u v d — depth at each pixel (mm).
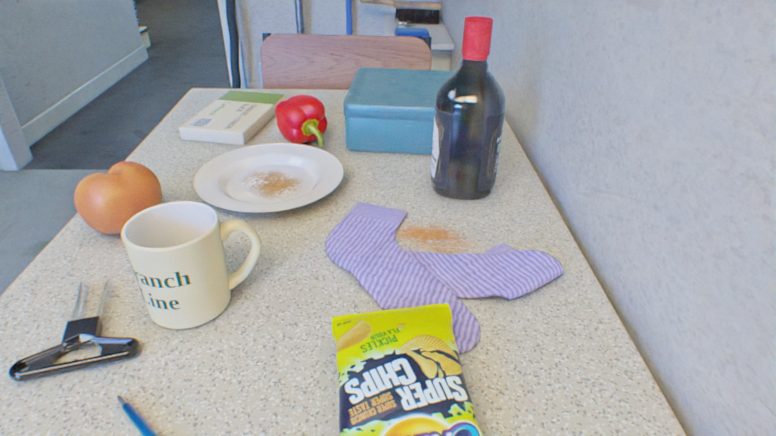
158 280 448
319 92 1056
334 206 678
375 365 402
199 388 428
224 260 492
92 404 413
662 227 464
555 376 446
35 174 2293
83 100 2993
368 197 699
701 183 409
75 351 460
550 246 610
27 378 427
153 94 3197
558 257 592
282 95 972
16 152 2307
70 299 517
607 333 491
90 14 3093
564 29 703
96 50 3160
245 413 409
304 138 821
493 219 658
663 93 462
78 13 2968
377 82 877
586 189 630
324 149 826
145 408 411
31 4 2561
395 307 508
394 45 1206
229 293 512
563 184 707
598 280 597
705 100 404
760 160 346
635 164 512
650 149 484
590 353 469
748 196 357
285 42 1208
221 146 828
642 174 499
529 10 861
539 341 480
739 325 366
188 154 801
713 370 395
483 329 492
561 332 491
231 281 511
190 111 954
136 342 455
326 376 441
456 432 365
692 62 420
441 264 569
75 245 594
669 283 453
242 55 2091
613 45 559
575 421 408
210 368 446
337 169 726
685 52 430
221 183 701
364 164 783
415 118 781
